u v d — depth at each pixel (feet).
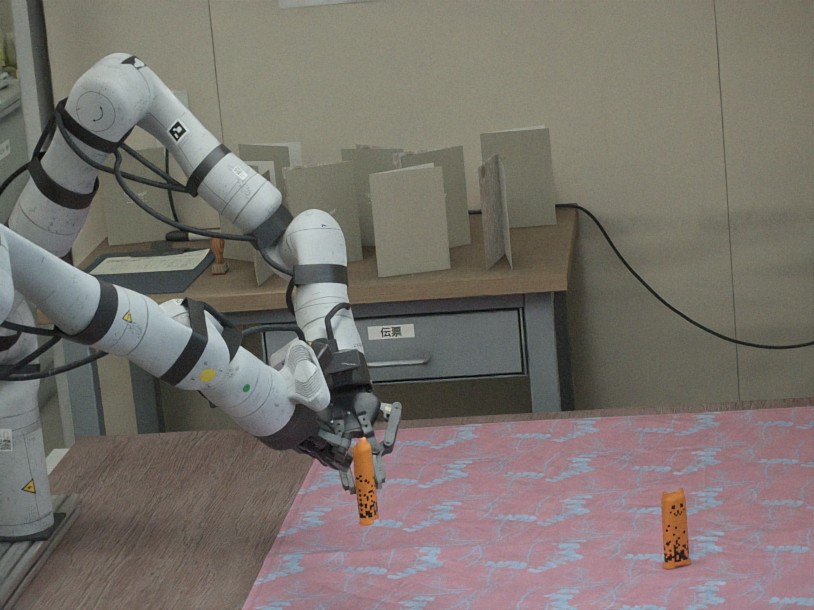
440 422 12.345
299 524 10.958
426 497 11.172
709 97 14.013
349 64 14.184
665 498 9.869
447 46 14.098
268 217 9.910
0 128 21.407
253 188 9.883
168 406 14.827
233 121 14.341
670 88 14.024
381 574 10.216
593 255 14.318
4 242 7.747
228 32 14.210
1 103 21.167
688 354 14.408
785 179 14.085
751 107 14.001
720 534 10.296
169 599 10.148
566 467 11.416
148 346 8.224
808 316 14.274
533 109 14.139
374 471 9.488
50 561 10.756
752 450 11.394
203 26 14.217
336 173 13.108
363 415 9.579
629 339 14.422
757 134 14.037
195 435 12.516
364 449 9.406
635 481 11.113
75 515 11.291
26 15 14.282
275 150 13.823
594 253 14.315
